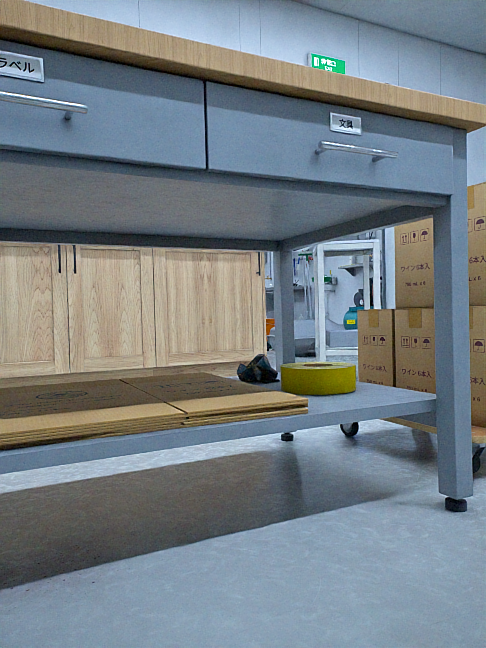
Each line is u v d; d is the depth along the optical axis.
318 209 1.237
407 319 1.617
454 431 1.110
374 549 0.959
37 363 2.638
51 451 0.797
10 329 2.589
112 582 0.866
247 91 0.873
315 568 0.893
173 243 1.590
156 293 2.911
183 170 0.845
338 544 0.982
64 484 1.380
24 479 1.435
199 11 3.693
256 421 0.959
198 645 0.696
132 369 2.921
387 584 0.837
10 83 0.712
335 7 4.139
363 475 1.387
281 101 0.902
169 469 1.485
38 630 0.742
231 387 1.220
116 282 2.820
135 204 1.130
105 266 2.793
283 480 1.361
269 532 1.042
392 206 1.227
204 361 3.043
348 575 0.867
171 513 1.156
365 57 4.352
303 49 4.081
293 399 1.028
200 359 3.032
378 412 1.083
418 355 1.581
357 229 1.393
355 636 0.707
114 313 2.816
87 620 0.761
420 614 0.755
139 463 1.555
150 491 1.304
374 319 1.757
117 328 2.824
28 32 0.701
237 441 1.789
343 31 4.250
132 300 2.859
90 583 0.865
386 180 1.008
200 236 1.609
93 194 1.031
